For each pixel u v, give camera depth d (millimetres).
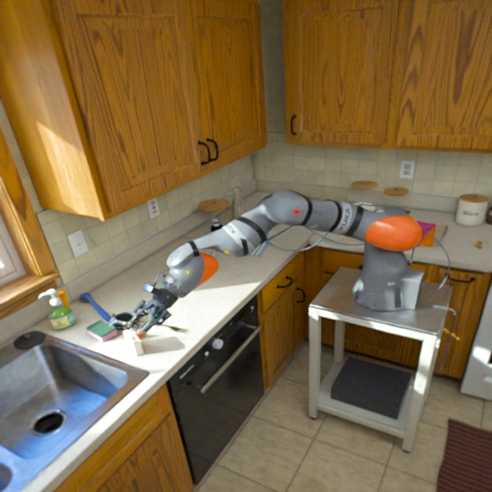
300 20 1938
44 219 1578
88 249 1788
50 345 1511
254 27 1906
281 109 2539
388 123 2007
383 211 1576
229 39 1766
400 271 1631
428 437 2022
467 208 2148
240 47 1846
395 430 1920
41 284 1586
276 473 1905
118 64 1313
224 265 1969
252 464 1953
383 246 1531
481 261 1847
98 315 1660
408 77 1850
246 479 1888
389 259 1644
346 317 1702
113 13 1256
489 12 1610
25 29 1154
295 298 2257
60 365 1550
